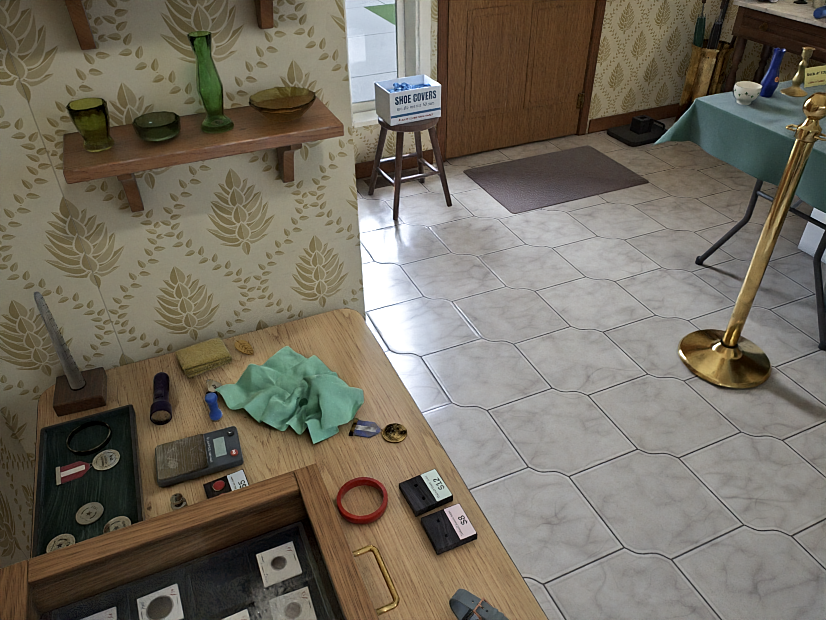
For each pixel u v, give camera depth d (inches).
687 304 100.78
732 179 136.04
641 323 97.08
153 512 36.98
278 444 40.98
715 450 77.21
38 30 34.60
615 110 156.96
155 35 37.01
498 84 139.39
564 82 146.05
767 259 79.07
